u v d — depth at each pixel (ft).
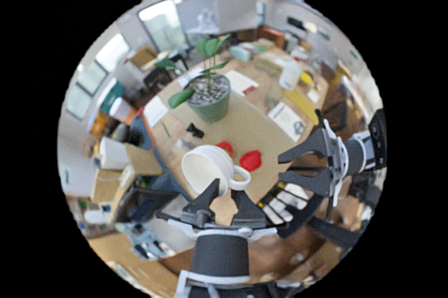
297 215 0.925
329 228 0.465
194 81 1.229
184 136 1.577
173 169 1.465
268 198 2.649
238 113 1.570
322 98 1.525
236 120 1.545
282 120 1.479
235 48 1.724
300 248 2.287
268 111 1.544
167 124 1.675
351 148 0.187
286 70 1.269
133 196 0.656
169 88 1.916
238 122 1.535
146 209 0.918
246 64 1.904
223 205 1.275
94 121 2.813
